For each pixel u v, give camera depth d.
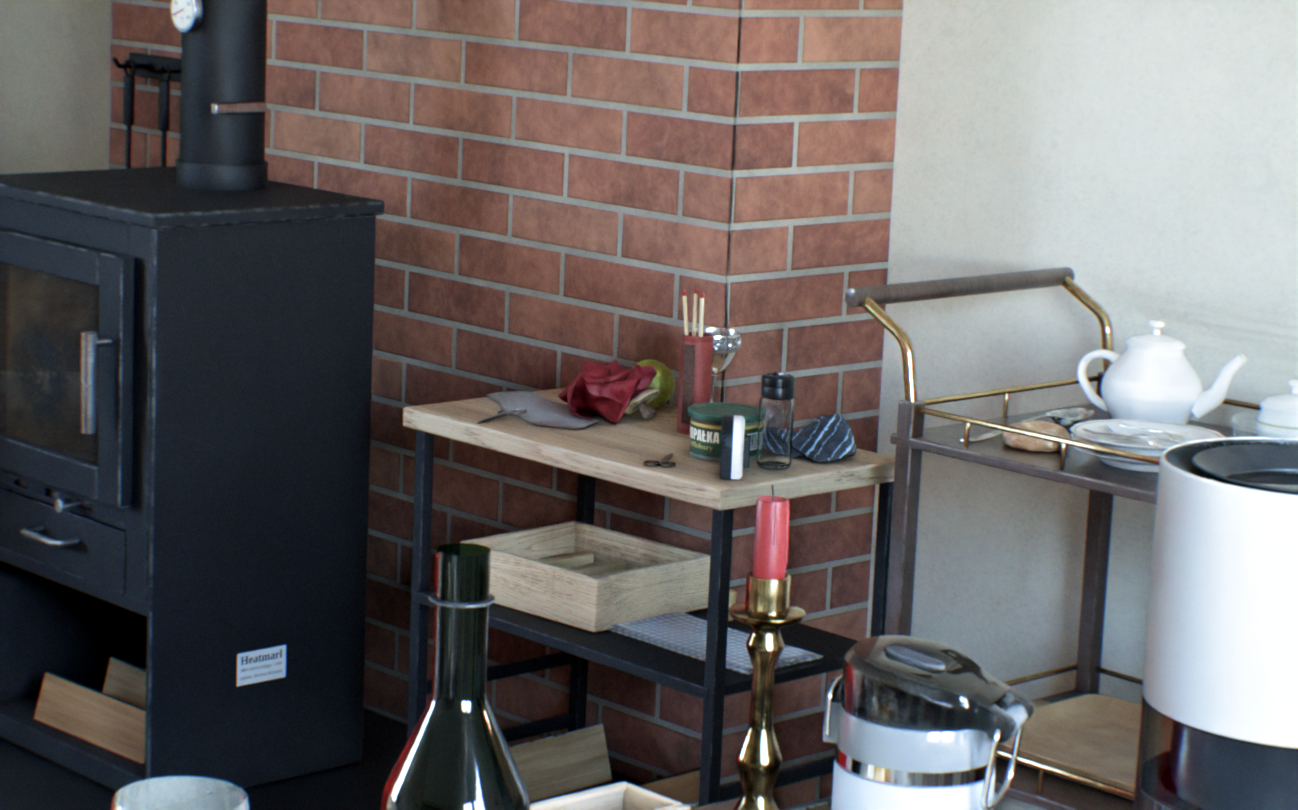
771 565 1.840
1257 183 3.801
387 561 4.700
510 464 4.446
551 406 4.050
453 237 4.498
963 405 4.214
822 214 4.179
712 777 3.659
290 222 4.202
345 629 4.397
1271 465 2.277
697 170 4.084
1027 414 3.840
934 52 4.193
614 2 4.179
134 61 5.093
